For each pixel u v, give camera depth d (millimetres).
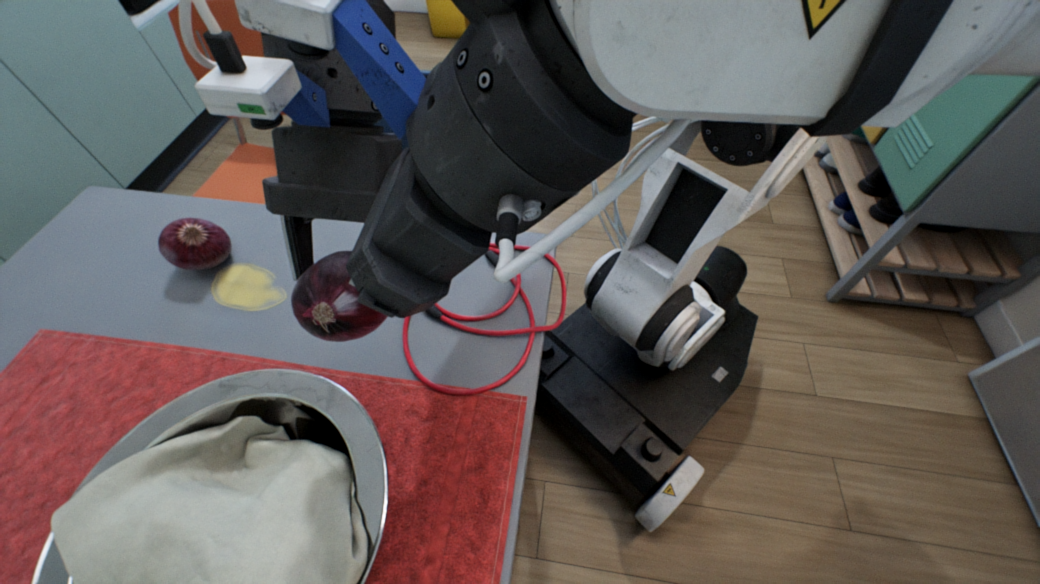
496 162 184
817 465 1197
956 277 1338
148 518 377
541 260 663
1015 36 134
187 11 214
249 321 605
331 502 400
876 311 1482
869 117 133
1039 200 1091
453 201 204
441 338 586
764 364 1373
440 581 425
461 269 246
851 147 1650
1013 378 1205
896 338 1422
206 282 645
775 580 1047
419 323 600
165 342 587
